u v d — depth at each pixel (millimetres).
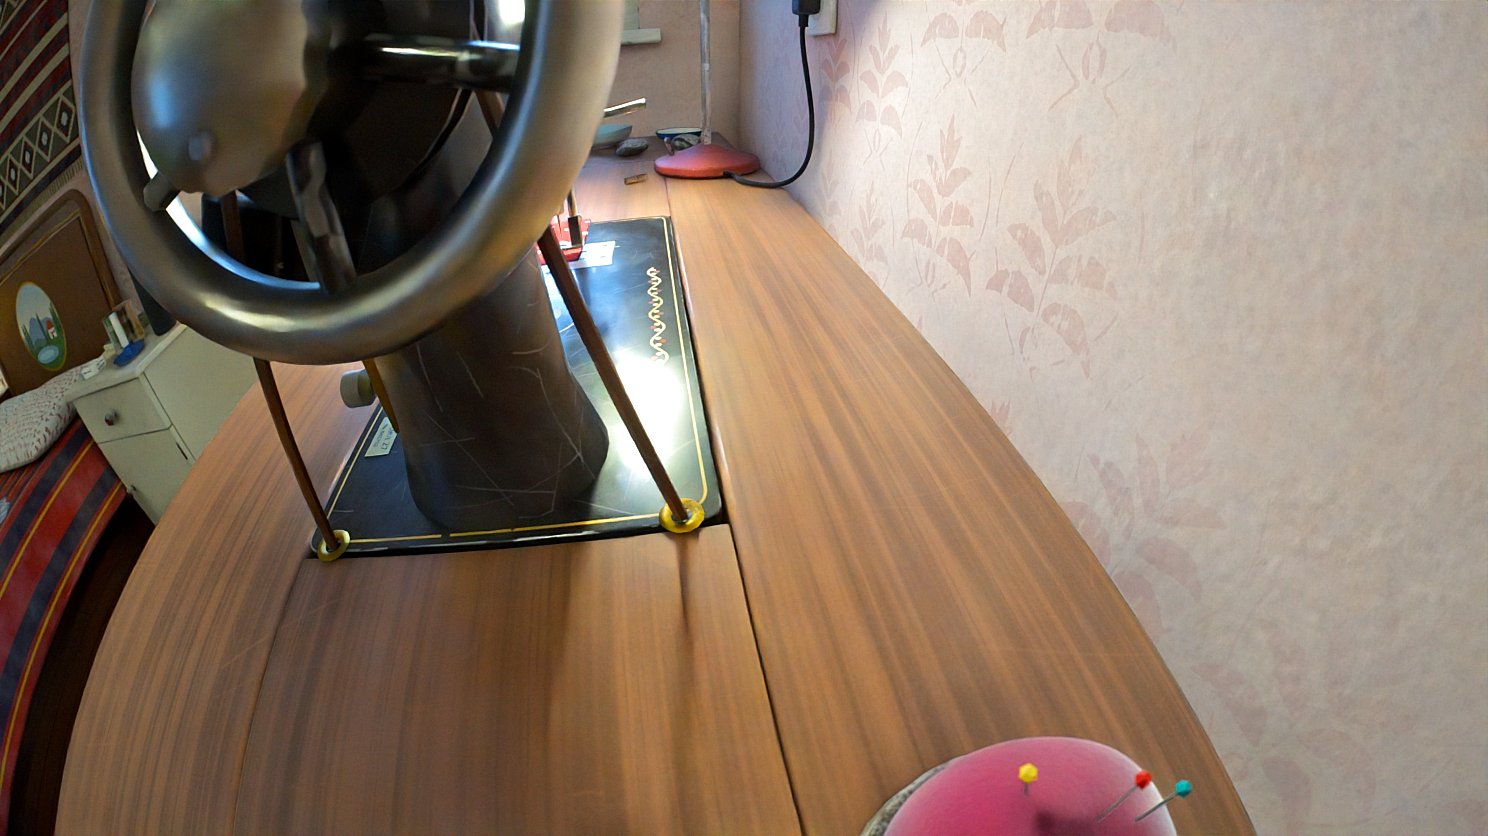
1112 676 129
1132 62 146
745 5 790
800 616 154
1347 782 63
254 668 112
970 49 249
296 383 251
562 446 182
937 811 75
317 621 134
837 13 419
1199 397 153
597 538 178
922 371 264
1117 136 168
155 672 92
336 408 231
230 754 84
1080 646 139
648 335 285
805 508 190
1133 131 159
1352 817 55
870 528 183
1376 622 73
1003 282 272
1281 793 90
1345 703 76
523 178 80
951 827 69
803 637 148
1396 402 72
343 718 109
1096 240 196
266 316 81
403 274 87
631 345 276
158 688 88
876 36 357
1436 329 56
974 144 271
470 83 73
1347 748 69
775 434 223
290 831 74
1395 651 63
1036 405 257
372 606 143
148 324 707
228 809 69
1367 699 68
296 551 155
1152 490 180
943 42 272
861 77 402
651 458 161
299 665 119
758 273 360
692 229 438
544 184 83
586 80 74
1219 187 127
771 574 167
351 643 130
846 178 480
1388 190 63
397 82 76
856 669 139
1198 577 153
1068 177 204
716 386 251
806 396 245
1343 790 64
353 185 87
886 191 400
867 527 183
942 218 324
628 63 874
